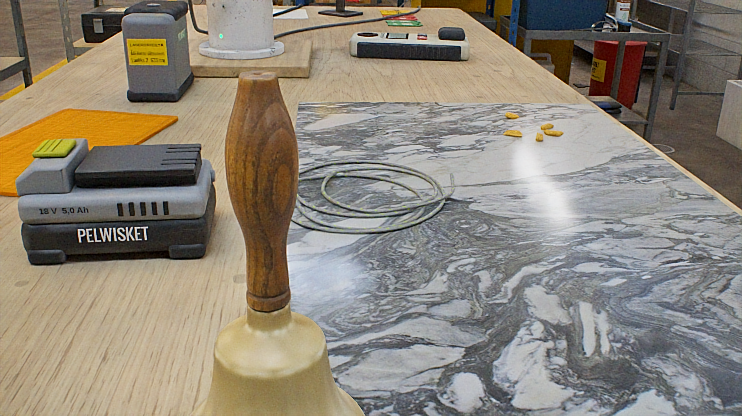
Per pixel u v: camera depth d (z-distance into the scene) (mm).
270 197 230
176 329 367
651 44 5607
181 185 436
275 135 223
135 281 413
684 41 4156
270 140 223
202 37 1209
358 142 670
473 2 3738
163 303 391
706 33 4782
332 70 977
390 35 1084
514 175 595
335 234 478
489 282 420
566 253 459
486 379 332
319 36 1242
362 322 376
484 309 391
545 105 819
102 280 413
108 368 334
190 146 468
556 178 590
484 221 504
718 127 3804
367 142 670
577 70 5390
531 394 322
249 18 946
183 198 426
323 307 389
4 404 307
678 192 567
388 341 360
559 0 3162
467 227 493
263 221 235
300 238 471
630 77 4076
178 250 436
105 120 712
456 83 920
